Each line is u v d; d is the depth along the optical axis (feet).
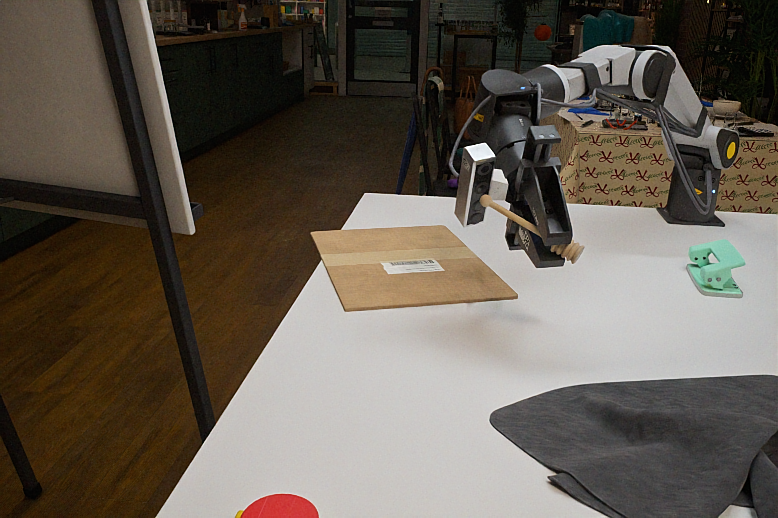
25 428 6.673
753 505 1.658
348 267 3.077
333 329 2.520
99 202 3.834
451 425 1.959
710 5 21.705
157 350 8.219
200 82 18.012
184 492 1.666
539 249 2.276
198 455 1.803
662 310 2.748
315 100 29.776
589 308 2.750
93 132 3.693
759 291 2.960
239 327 8.850
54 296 9.633
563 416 2.002
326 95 31.464
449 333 2.511
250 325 8.912
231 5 24.862
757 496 1.636
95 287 9.966
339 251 3.274
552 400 2.083
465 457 1.821
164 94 3.439
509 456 1.830
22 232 11.454
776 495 1.612
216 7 21.363
